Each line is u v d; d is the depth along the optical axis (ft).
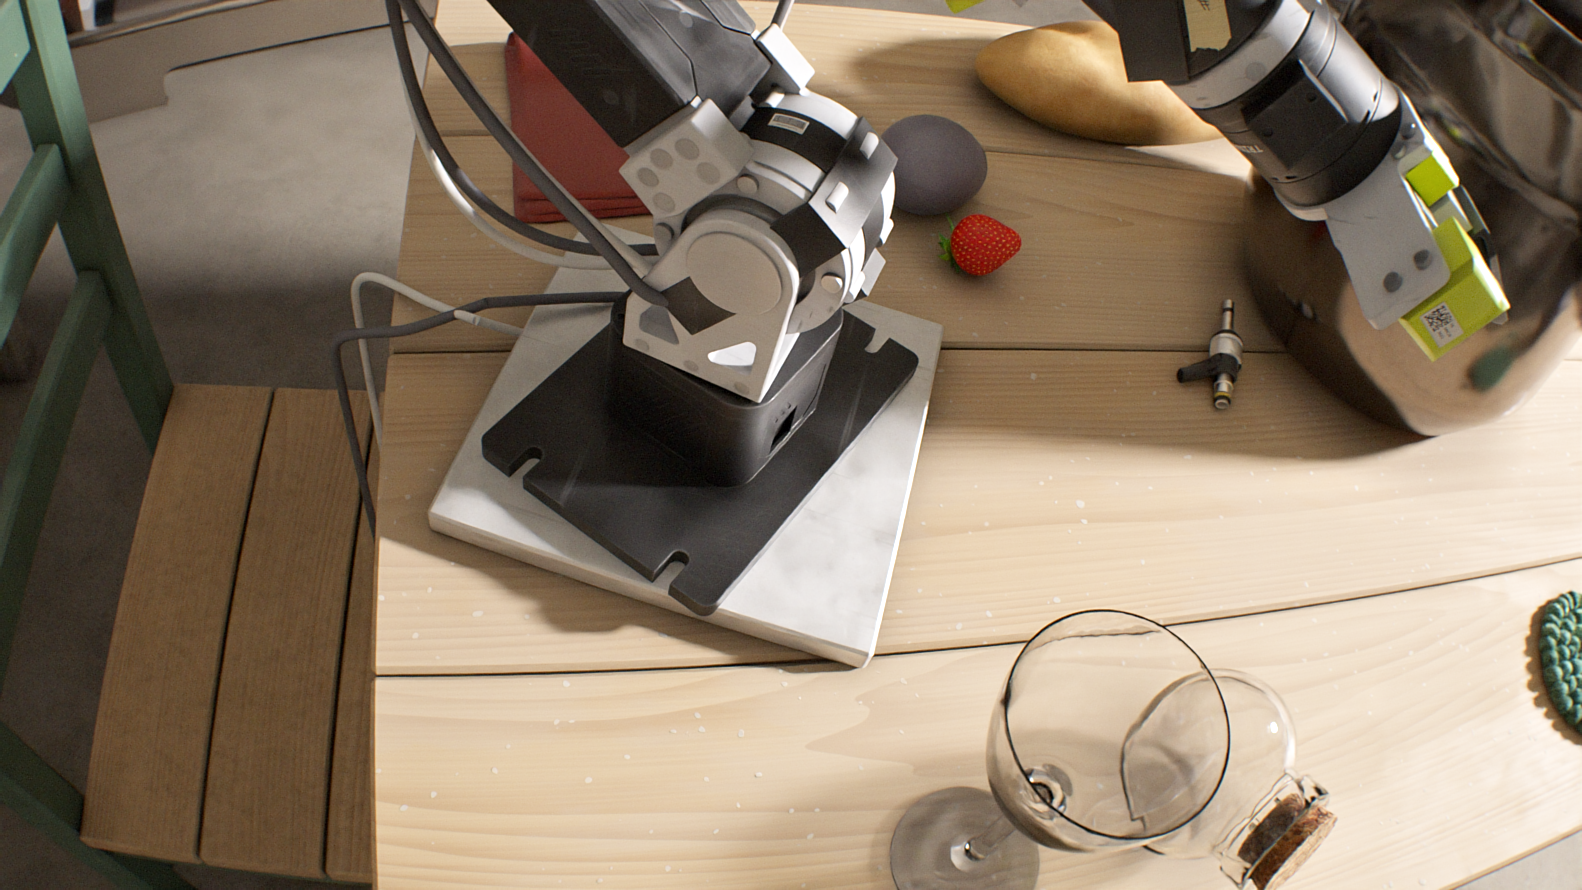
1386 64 1.631
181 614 2.379
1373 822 1.486
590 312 1.792
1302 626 1.699
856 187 1.278
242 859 2.065
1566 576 1.874
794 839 1.371
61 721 3.466
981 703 1.534
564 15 1.146
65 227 2.135
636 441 1.618
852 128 1.318
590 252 1.597
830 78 2.385
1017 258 2.120
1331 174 0.966
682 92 1.181
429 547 1.540
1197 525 1.794
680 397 1.498
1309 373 2.081
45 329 4.521
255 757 2.214
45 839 3.174
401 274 1.842
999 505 1.752
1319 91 0.881
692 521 1.551
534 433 1.596
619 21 1.141
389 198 5.380
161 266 4.873
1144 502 1.805
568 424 1.616
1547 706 1.666
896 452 1.721
